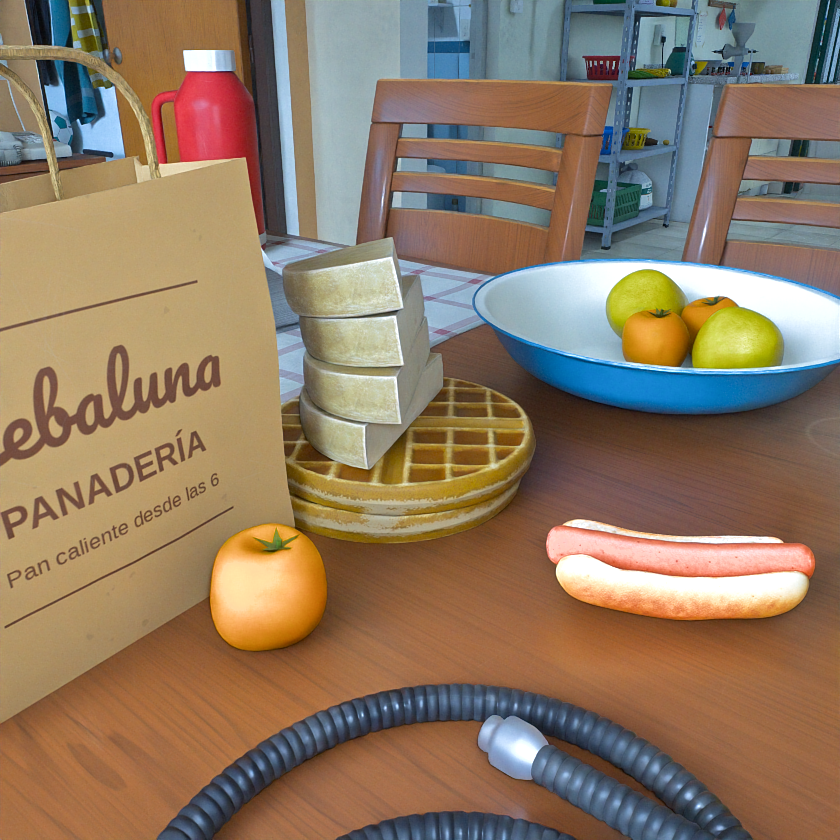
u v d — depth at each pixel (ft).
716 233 3.490
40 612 1.098
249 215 1.241
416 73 9.108
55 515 1.079
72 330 1.059
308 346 1.523
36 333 1.020
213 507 1.308
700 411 1.844
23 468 1.035
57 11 12.428
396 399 1.396
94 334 1.086
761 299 2.395
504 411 1.751
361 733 1.047
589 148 3.470
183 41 10.100
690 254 3.534
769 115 3.346
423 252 4.242
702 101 16.070
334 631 1.261
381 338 1.389
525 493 1.658
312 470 1.502
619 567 1.270
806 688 1.148
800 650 1.221
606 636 1.250
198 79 3.266
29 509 1.050
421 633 1.257
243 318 1.271
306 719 1.033
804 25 19.045
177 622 1.281
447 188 4.102
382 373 1.410
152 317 1.150
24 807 0.966
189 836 0.882
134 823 0.946
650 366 1.728
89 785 0.995
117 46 10.985
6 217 0.955
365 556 1.450
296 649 1.223
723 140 3.404
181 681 1.161
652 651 1.219
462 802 0.973
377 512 1.455
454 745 1.053
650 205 16.281
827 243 15.229
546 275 2.517
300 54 9.590
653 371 1.728
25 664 1.100
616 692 1.141
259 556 1.166
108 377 1.114
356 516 1.469
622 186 15.572
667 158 16.889
